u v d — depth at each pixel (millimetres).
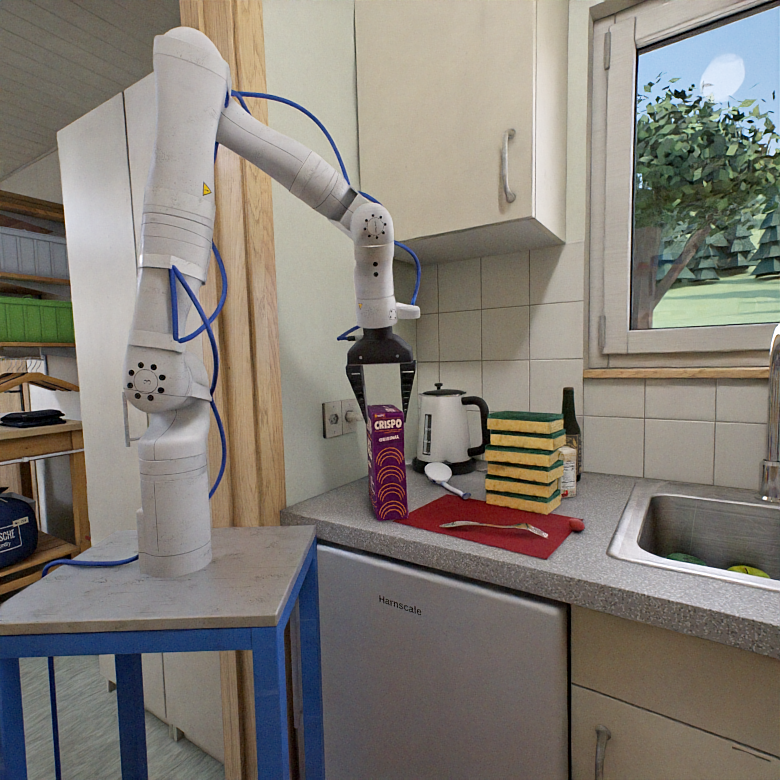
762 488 958
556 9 1060
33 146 2631
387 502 892
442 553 768
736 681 595
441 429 1228
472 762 769
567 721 742
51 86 2075
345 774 932
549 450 896
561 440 930
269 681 571
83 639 570
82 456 2606
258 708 574
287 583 640
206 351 992
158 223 617
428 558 784
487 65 981
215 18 891
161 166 612
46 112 2284
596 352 1236
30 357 2470
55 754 754
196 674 1375
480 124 998
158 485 659
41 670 1879
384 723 866
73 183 1537
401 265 1388
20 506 2448
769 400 946
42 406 3045
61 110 2268
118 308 1451
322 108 1082
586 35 1143
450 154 1041
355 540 869
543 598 702
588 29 1142
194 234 635
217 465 1003
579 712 706
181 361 643
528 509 925
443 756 800
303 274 1039
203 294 982
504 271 1299
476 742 762
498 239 1137
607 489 1065
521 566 695
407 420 1437
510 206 977
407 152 1100
